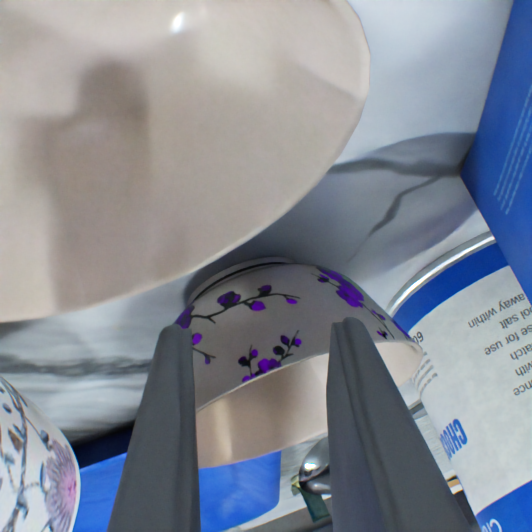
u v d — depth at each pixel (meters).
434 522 0.070
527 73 0.238
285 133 0.175
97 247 0.188
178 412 0.079
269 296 0.286
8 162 0.185
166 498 0.071
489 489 0.357
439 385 0.378
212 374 0.275
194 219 0.189
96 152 0.191
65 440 0.273
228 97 0.181
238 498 0.614
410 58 0.241
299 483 0.587
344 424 0.085
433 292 0.378
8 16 0.164
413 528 0.069
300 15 0.152
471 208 0.345
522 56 0.238
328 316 0.281
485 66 0.258
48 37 0.173
